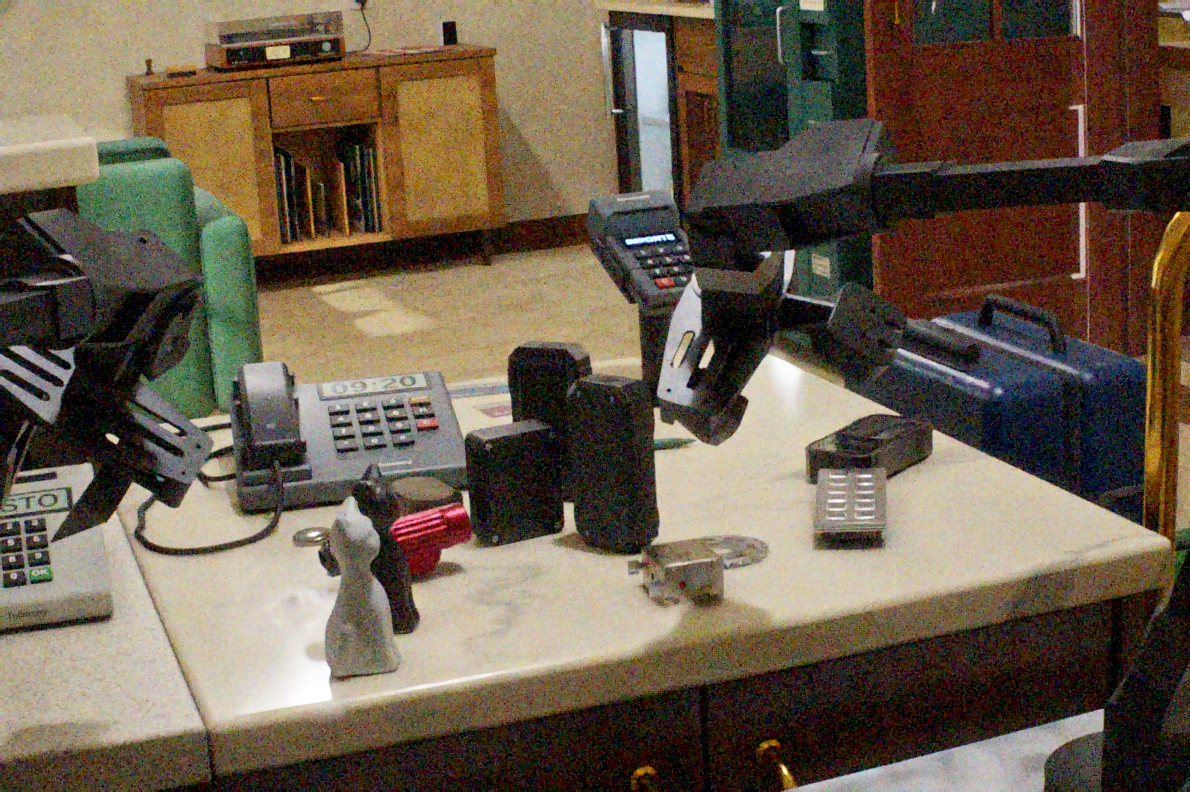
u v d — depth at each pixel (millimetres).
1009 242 4822
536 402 1577
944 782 1270
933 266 4769
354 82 6600
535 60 7289
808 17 4844
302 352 5750
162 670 1273
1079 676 1420
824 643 1316
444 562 1459
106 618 1377
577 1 7295
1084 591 1383
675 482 1624
